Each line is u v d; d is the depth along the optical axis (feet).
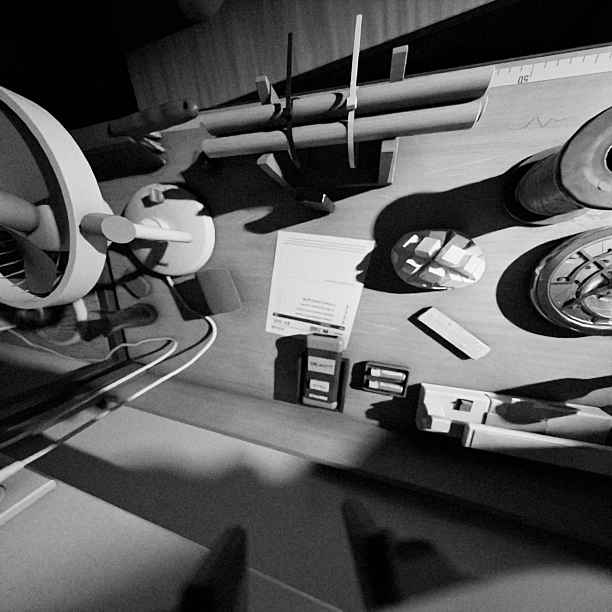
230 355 1.390
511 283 0.880
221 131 0.781
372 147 0.862
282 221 1.072
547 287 0.801
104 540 0.534
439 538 0.812
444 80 0.565
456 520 0.872
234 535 0.238
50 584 0.461
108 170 1.260
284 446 1.070
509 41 2.583
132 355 1.660
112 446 1.134
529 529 0.852
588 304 0.801
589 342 0.861
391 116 0.616
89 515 0.583
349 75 1.102
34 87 3.270
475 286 0.918
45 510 0.590
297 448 1.061
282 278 1.149
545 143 0.749
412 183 0.884
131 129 0.925
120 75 3.060
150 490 0.933
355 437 1.142
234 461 1.080
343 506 0.264
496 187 0.815
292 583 0.684
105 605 0.437
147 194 1.157
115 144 1.006
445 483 0.923
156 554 0.513
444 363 1.036
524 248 0.840
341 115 0.674
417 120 0.603
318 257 1.067
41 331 1.881
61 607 0.432
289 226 1.069
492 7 0.851
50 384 1.387
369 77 3.029
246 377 1.402
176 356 1.530
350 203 0.967
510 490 0.905
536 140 0.753
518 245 0.842
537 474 0.981
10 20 3.337
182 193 1.107
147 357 1.618
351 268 1.037
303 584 0.683
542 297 0.813
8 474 0.608
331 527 0.831
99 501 0.616
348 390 1.219
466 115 0.573
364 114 0.670
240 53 1.104
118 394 1.401
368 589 0.183
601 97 0.688
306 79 1.095
